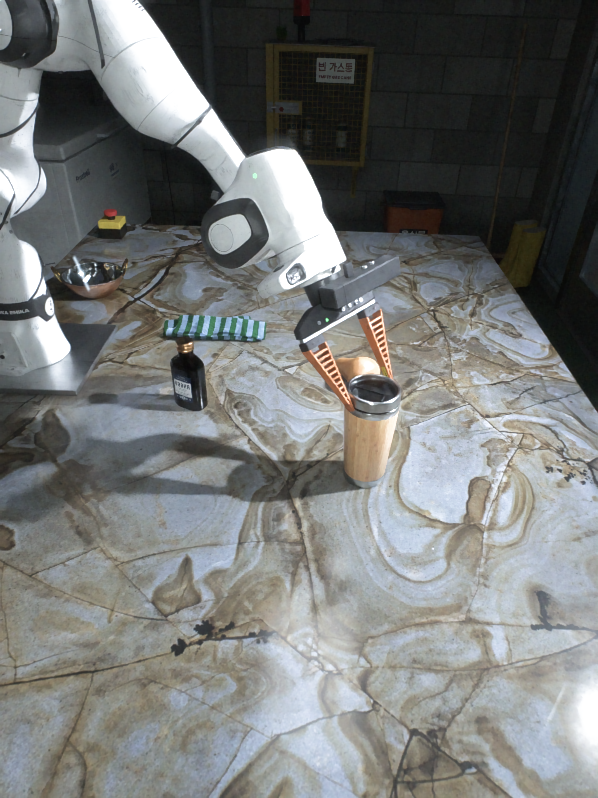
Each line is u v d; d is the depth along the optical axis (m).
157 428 1.015
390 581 0.761
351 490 0.901
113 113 3.167
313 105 3.529
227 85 3.502
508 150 3.615
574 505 0.887
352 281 0.705
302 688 0.640
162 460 0.946
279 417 1.052
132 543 0.802
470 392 1.138
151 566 0.770
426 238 1.875
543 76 3.366
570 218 3.839
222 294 1.479
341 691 0.638
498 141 3.588
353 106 3.201
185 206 3.961
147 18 0.740
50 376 1.121
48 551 0.786
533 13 3.191
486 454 0.982
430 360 1.235
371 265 0.739
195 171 3.817
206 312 1.393
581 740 0.603
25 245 1.050
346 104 3.513
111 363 1.189
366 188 3.810
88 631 0.689
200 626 0.699
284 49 3.052
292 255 0.753
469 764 0.581
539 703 0.633
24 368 1.124
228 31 3.335
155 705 0.620
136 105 0.746
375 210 3.892
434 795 0.557
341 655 0.673
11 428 1.004
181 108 0.767
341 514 0.858
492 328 1.366
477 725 0.612
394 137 3.614
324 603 0.731
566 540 0.828
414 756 0.585
